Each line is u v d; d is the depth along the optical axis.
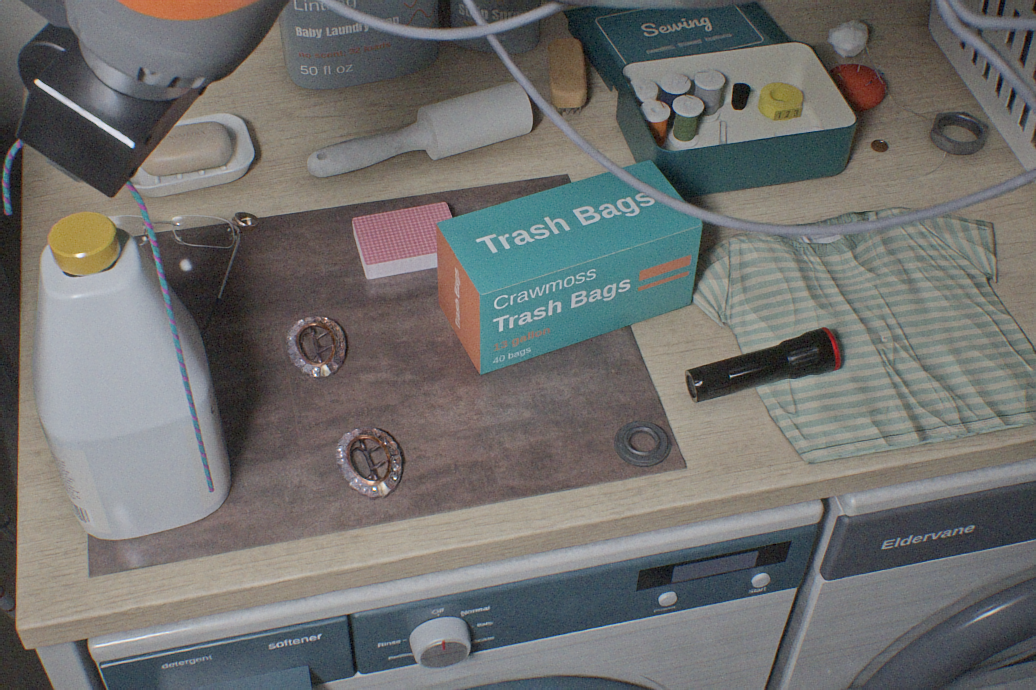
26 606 0.966
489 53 1.429
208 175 1.253
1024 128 1.350
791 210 1.267
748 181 1.275
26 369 1.118
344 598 1.056
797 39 1.455
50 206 1.255
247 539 1.004
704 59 1.336
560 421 1.086
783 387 1.113
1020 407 1.099
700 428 1.086
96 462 0.932
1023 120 1.359
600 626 1.174
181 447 0.949
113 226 0.868
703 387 1.085
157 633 1.032
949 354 1.139
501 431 1.078
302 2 1.305
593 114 1.361
